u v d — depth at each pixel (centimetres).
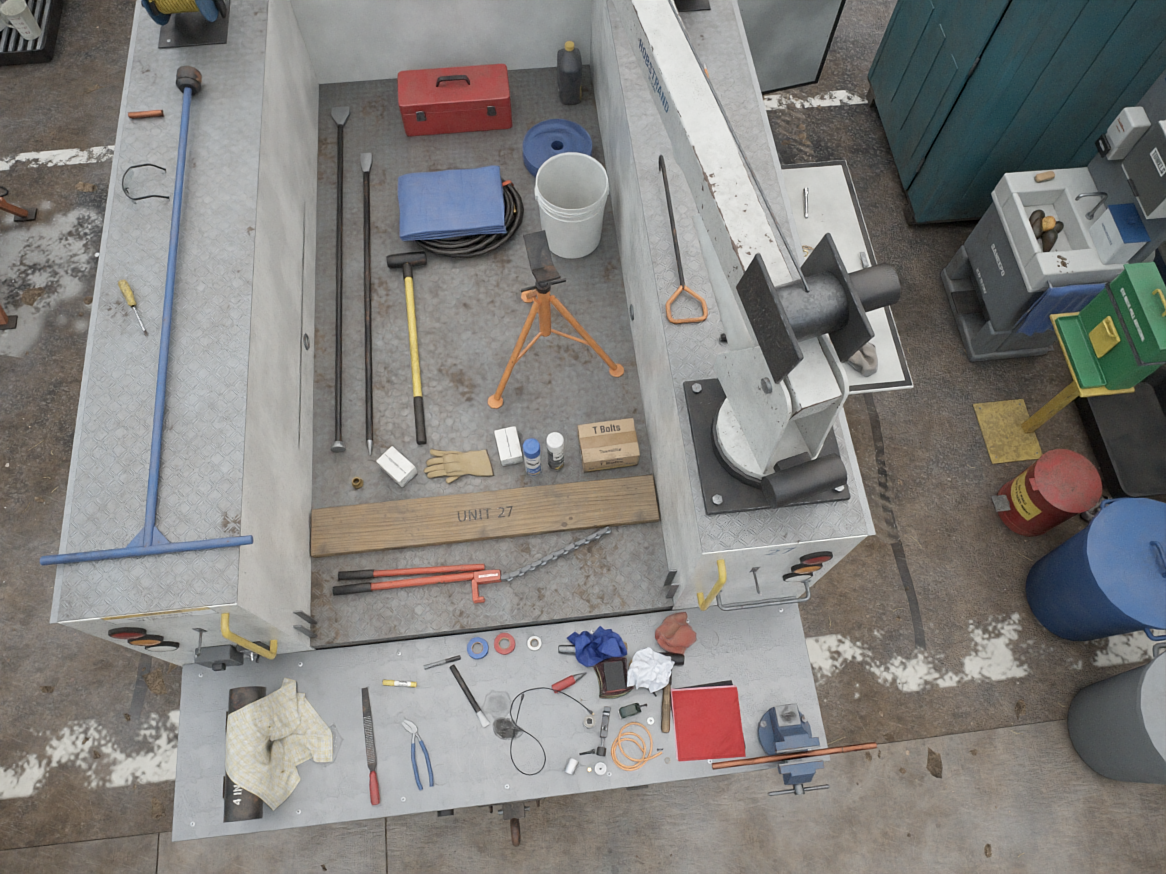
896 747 381.5
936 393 453.5
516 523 326.6
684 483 270.2
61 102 521.8
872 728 384.6
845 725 384.9
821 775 376.1
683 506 276.4
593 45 403.1
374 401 350.1
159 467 258.1
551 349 361.5
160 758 372.8
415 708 308.0
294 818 292.5
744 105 321.1
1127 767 350.5
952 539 421.1
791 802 371.5
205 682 309.9
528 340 363.0
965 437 443.5
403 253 373.0
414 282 373.5
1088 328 365.1
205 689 308.9
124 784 368.3
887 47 499.2
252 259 288.8
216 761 299.2
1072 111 412.1
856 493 259.6
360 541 322.4
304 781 297.3
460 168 399.2
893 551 418.0
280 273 319.7
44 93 524.5
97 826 361.4
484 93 392.0
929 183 465.9
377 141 404.7
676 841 364.3
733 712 309.4
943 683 393.0
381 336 362.3
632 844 363.5
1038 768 379.0
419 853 360.3
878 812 370.5
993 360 462.4
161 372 267.0
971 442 442.5
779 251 225.6
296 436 320.1
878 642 400.1
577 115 413.7
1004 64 383.2
